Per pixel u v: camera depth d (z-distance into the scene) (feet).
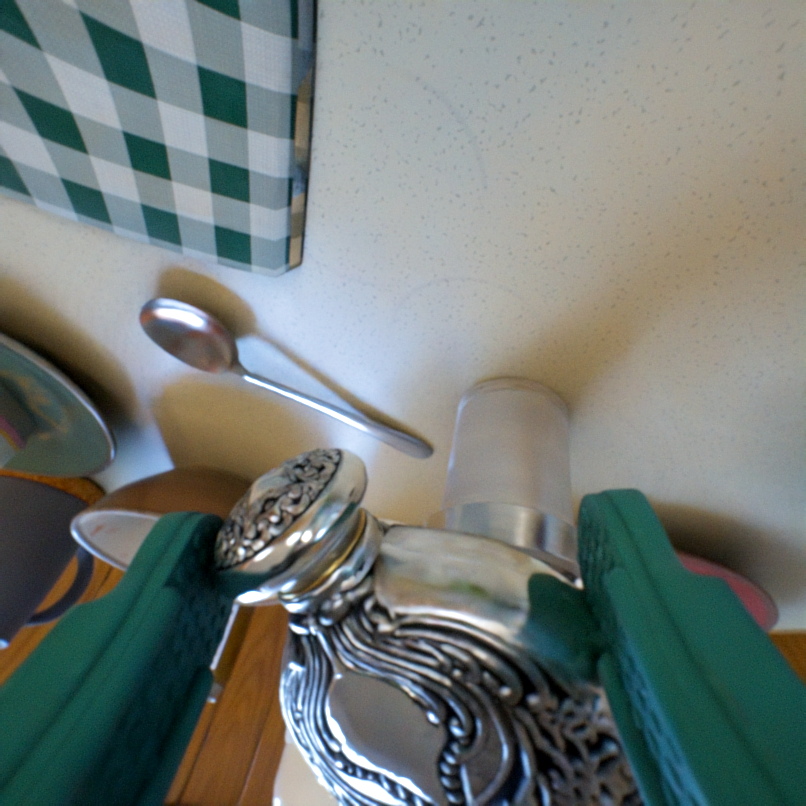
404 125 0.549
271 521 0.309
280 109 0.548
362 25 0.488
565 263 0.639
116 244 0.754
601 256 0.623
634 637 0.249
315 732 0.360
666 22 0.452
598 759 0.318
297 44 0.504
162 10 0.504
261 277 0.750
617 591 0.272
